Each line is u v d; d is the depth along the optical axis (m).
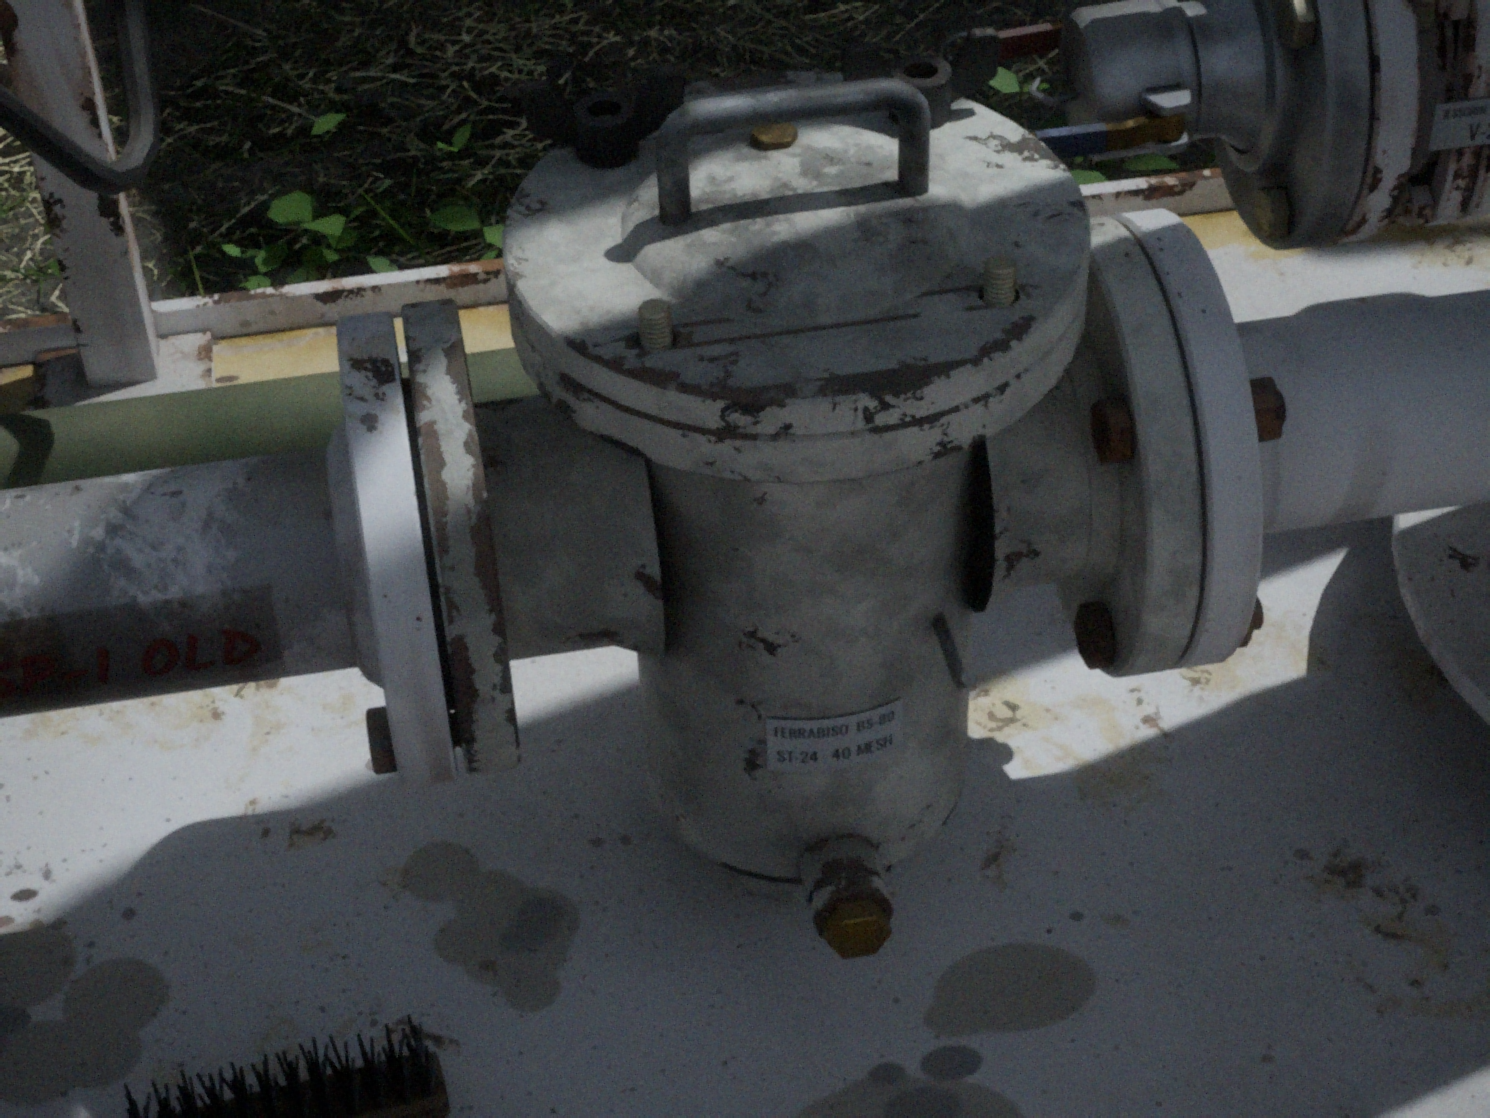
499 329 1.476
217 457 1.324
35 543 0.968
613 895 1.149
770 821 1.067
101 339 1.413
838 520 0.958
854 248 0.922
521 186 0.976
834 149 0.972
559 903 1.146
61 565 0.965
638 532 0.975
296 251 1.882
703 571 0.988
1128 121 1.233
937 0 2.134
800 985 1.107
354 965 1.123
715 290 0.911
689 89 1.026
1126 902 1.137
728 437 0.885
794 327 0.903
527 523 0.975
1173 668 1.051
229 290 1.847
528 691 1.250
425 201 1.927
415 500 0.932
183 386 1.432
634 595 0.987
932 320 0.904
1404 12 1.192
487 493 0.975
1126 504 0.991
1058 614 1.281
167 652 0.977
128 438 1.319
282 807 1.196
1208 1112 1.051
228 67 2.085
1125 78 1.235
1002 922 1.131
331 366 1.454
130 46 1.230
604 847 1.171
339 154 1.980
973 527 1.029
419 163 1.967
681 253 0.927
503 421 0.995
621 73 2.060
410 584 0.930
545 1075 1.075
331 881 1.160
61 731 1.238
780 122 0.920
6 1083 1.080
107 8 2.164
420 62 2.082
